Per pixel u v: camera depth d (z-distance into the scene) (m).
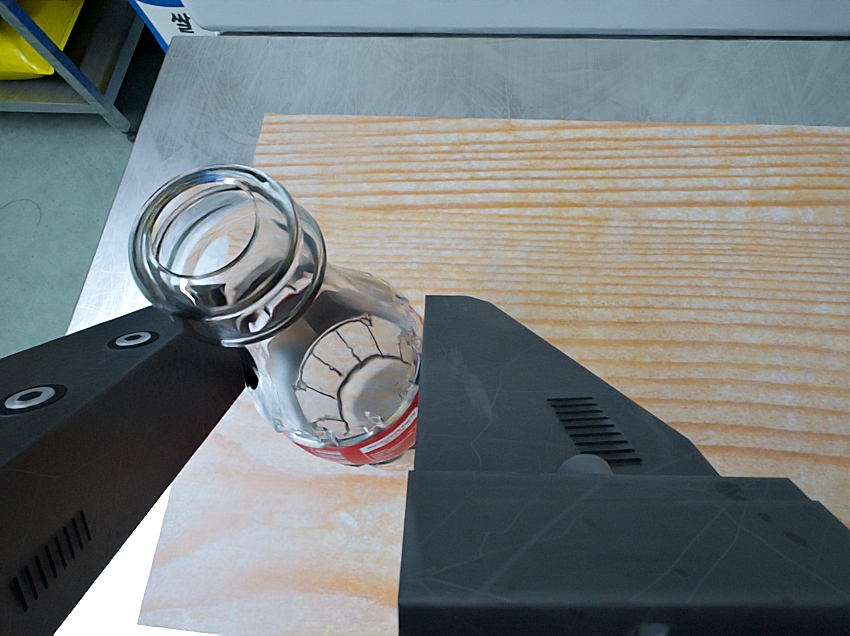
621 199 0.255
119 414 0.072
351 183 0.268
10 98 1.262
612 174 0.260
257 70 0.304
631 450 0.055
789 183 0.252
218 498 0.215
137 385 0.076
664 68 0.285
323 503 0.211
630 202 0.254
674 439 0.057
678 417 0.215
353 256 0.252
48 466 0.059
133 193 0.276
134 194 0.276
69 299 1.213
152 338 0.086
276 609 0.198
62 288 1.226
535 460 0.053
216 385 0.103
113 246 0.265
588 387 0.070
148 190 0.277
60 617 0.060
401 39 0.305
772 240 0.241
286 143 0.281
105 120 1.412
